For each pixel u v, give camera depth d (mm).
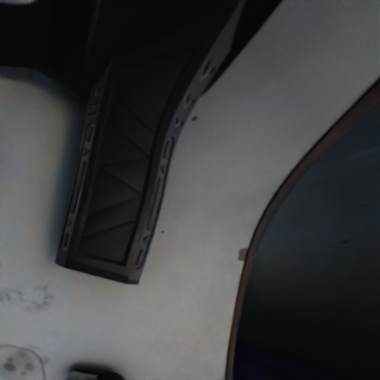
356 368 824
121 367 181
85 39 115
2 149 178
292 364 783
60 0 120
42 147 169
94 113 124
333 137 132
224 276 148
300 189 763
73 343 189
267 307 822
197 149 140
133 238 132
